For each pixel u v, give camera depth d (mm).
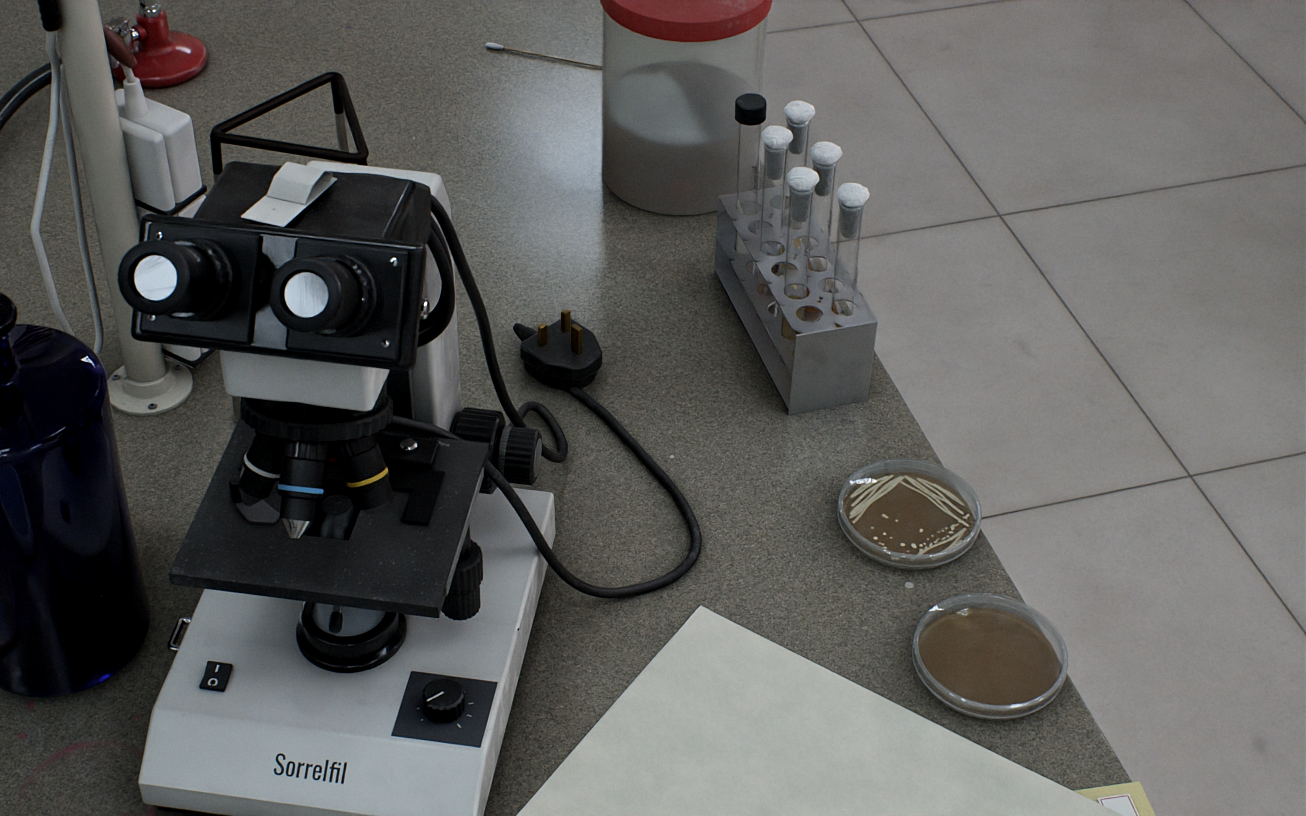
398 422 1042
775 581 1197
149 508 1233
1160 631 2316
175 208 1222
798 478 1267
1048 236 2911
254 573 977
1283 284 2835
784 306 1290
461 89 1611
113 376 1321
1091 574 2385
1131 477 2517
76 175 1223
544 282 1418
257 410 935
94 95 1151
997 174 3031
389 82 1617
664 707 1119
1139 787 1083
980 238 2904
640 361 1353
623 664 1144
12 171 1509
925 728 1110
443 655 1072
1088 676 2261
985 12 3407
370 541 995
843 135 3105
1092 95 3211
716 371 1346
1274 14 3424
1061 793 1076
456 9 1709
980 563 1213
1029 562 2398
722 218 1397
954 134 3114
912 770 1088
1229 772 2160
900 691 1133
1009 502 2477
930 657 1153
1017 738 1109
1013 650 1159
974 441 2563
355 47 1658
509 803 1067
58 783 1070
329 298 792
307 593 969
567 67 1641
